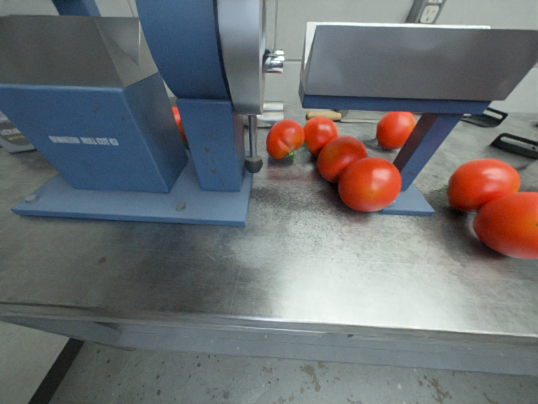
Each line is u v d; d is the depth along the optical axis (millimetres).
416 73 178
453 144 460
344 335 792
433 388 815
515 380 837
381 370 853
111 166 265
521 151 423
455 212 299
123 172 272
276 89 636
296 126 344
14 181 336
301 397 789
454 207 294
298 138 344
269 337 783
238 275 222
